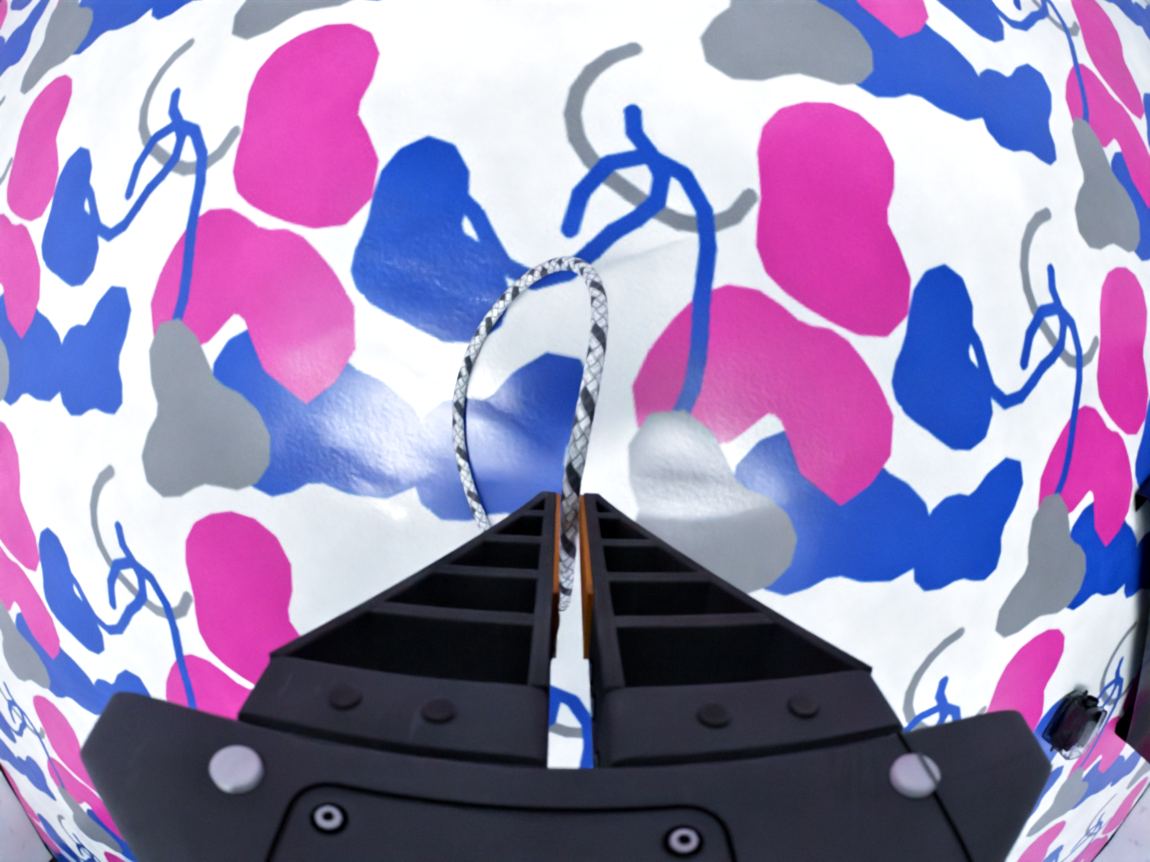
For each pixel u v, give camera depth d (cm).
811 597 23.3
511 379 21.8
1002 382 21.9
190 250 20.8
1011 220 20.7
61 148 19.5
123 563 23.1
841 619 23.5
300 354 21.6
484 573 9.6
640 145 20.5
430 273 21.2
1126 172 19.8
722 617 8.4
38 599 23.8
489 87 20.0
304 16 19.2
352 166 20.5
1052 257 20.9
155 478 22.4
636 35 19.7
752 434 22.2
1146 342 21.5
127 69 19.0
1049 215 20.5
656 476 22.4
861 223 20.9
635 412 22.0
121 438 22.1
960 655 24.1
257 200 20.6
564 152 20.5
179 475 22.4
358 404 21.9
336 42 19.5
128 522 22.8
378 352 21.6
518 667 8.3
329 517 22.7
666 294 21.4
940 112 19.9
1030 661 24.4
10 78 18.0
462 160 20.5
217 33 19.0
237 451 22.2
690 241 21.1
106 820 27.4
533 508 13.2
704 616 8.4
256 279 21.1
